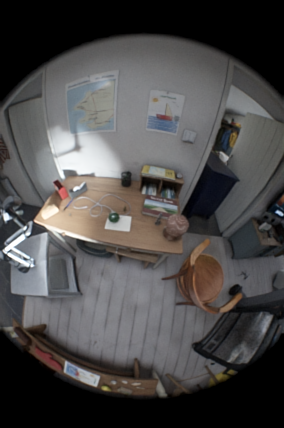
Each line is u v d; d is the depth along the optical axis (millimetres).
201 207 1467
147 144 678
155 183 916
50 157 1360
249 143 835
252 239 961
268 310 255
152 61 176
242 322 413
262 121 444
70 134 596
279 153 394
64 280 784
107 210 706
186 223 493
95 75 238
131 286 1048
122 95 395
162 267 1212
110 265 1165
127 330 725
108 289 994
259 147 674
